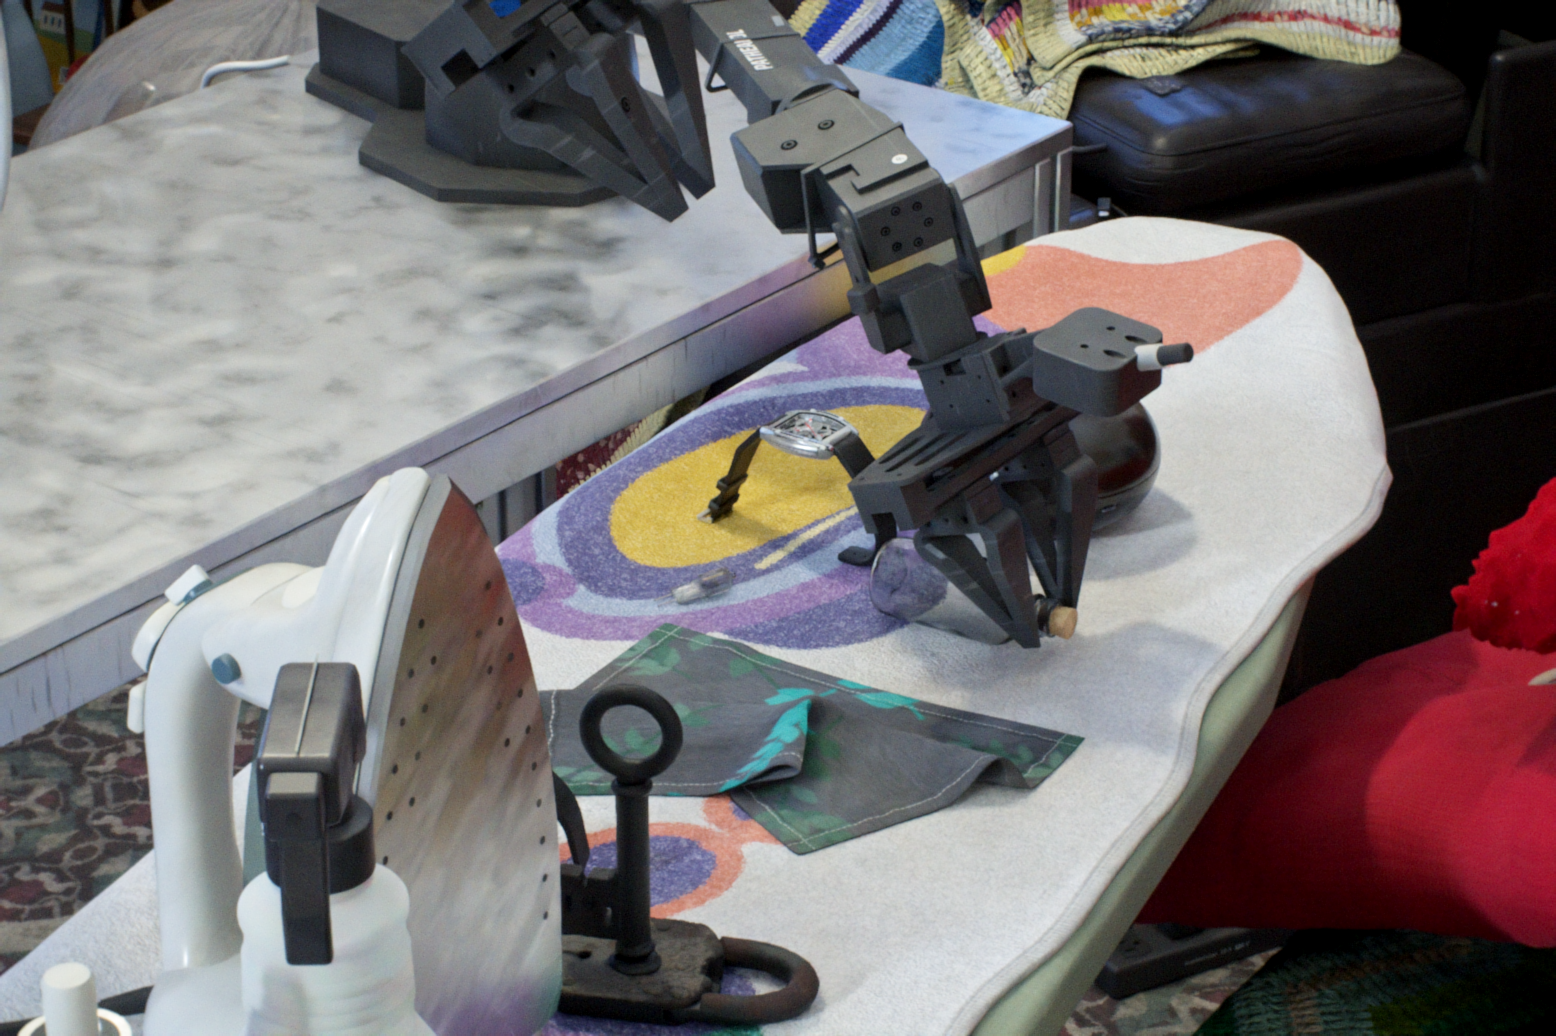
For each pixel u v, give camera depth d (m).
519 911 1.368
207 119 2.291
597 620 1.763
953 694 1.697
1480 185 3.192
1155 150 3.022
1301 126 3.075
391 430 1.866
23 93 4.713
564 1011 1.454
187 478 1.814
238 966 1.411
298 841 1.048
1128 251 2.184
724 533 1.849
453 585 1.278
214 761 1.392
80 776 3.406
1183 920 1.904
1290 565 1.815
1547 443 3.288
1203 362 2.047
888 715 1.676
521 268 2.066
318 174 2.202
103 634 1.712
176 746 1.376
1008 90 3.169
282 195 2.170
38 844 3.295
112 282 2.046
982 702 1.690
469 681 1.302
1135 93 3.092
